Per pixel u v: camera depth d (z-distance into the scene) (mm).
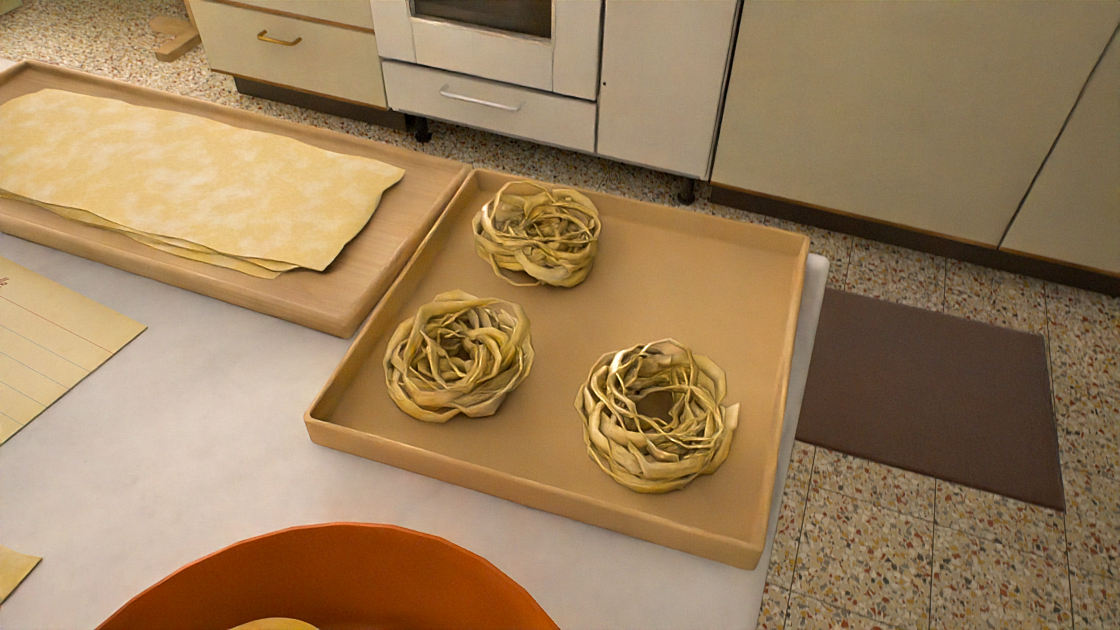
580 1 1536
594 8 1535
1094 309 1621
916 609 1166
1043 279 1678
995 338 1551
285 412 362
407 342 370
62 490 331
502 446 347
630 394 351
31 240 440
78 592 300
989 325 1576
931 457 1349
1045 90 1360
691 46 1524
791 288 421
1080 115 1367
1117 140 1372
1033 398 1445
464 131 2057
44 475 336
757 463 343
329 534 275
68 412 360
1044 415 1418
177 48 2296
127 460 342
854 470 1336
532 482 317
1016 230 1551
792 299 413
